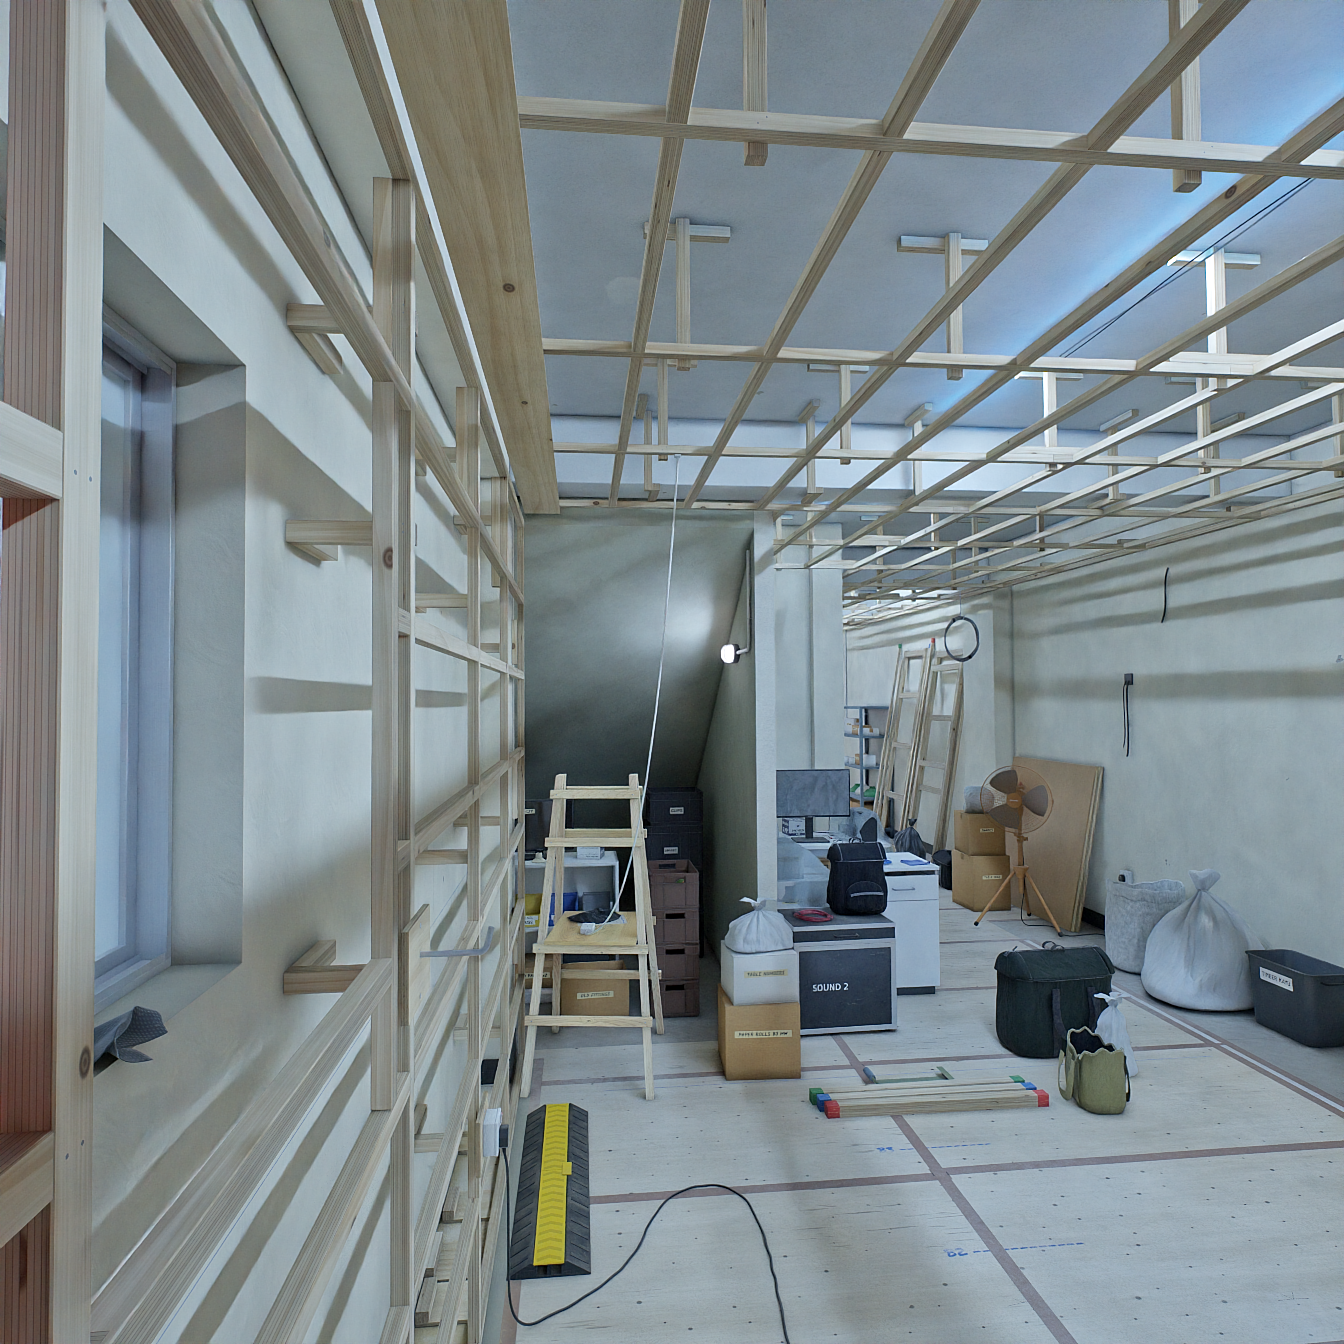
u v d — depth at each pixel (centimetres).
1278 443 435.6
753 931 389.5
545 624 486.7
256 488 124.9
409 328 136.6
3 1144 41.9
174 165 99.9
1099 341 319.4
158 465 118.5
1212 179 219.8
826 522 643.1
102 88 48.1
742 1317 234.7
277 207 80.1
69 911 44.7
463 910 343.3
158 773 117.3
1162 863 560.1
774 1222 277.3
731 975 387.4
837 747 641.3
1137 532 556.4
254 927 123.4
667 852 560.6
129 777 114.8
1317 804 442.1
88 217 46.7
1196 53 124.2
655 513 429.8
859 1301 240.6
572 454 397.2
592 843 390.6
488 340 218.9
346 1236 97.0
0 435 39.5
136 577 116.8
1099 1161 312.2
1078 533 622.1
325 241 90.5
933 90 186.9
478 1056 223.3
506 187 153.8
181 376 120.3
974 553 626.1
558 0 162.2
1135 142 147.0
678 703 561.6
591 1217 280.6
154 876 116.9
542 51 174.9
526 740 586.5
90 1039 46.6
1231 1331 228.3
